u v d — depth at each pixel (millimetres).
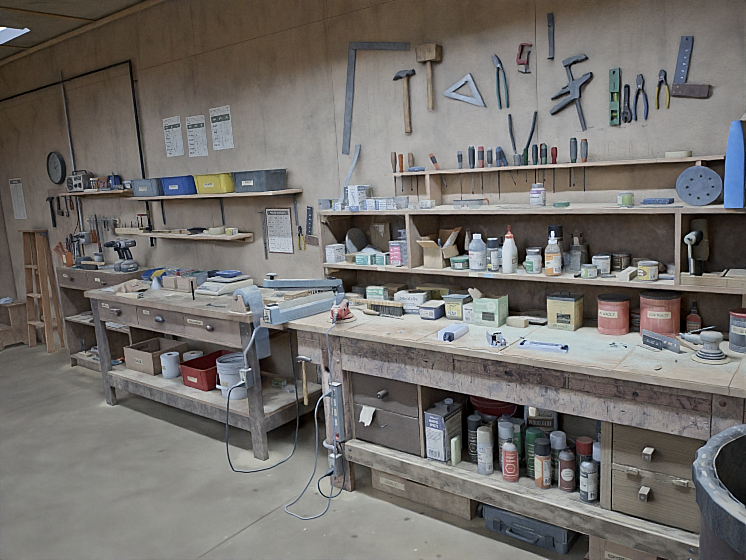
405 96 3150
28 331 6247
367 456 2916
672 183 2475
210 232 4136
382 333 2763
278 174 3692
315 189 3689
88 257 5344
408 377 2710
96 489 3251
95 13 4603
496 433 2805
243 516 2910
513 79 2809
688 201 2274
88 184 5142
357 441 3004
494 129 2911
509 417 2791
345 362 2932
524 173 2858
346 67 3384
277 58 3690
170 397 3955
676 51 2379
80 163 5360
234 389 3690
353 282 3572
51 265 6031
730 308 2414
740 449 1377
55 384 5051
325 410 3073
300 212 3801
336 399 2959
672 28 2373
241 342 3398
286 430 3864
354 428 3029
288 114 3716
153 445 3760
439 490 2809
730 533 1096
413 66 3121
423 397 2751
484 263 2785
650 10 2409
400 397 2810
